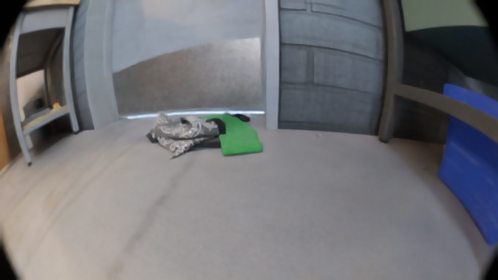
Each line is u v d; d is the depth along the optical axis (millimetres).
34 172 158
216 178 228
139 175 227
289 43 318
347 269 92
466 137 81
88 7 230
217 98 564
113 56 517
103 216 134
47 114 304
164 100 596
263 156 287
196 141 312
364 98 341
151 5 395
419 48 215
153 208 165
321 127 403
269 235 140
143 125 520
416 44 212
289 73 353
